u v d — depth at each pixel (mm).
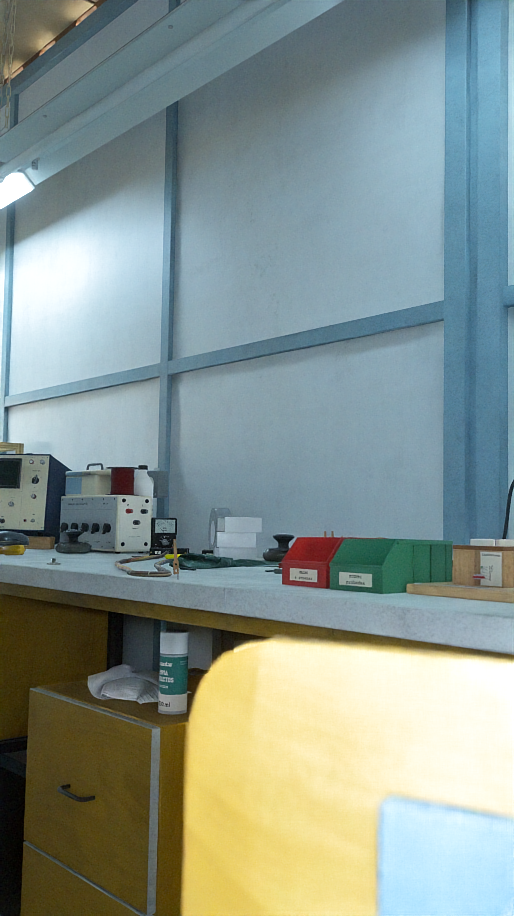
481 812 274
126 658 3020
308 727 313
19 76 3859
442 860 273
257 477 2558
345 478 2293
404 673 294
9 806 3141
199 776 345
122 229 3205
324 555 1478
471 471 1980
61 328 3513
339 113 2391
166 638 1697
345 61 2385
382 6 2294
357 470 2263
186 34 2250
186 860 347
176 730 1606
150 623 2924
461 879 270
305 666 315
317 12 2083
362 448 2254
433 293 2111
